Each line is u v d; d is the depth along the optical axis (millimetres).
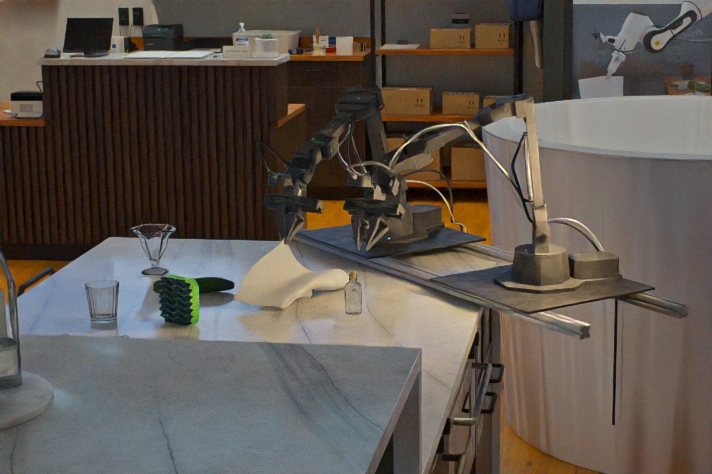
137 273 3894
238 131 7463
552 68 8220
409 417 2443
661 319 4543
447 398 2874
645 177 4435
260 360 2387
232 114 7450
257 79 7390
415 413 2439
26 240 7801
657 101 5720
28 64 9883
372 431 2058
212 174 7533
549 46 8197
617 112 5696
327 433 2052
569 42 8177
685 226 4435
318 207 3610
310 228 8512
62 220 7720
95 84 7534
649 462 4696
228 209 7582
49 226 7748
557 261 3525
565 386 4810
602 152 4503
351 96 3910
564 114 5590
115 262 4019
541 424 4955
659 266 4497
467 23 9219
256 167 7488
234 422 2101
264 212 7554
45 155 7672
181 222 7615
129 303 3599
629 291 3499
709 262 4451
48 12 9784
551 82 8237
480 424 3847
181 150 7537
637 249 4511
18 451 2001
